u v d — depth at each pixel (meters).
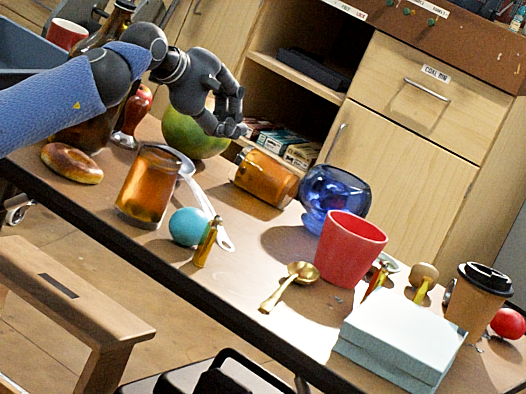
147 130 2.566
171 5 4.076
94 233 2.066
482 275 2.071
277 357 1.890
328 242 2.120
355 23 4.586
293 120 4.669
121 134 2.403
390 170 3.888
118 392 2.301
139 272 3.931
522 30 3.799
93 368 2.340
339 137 3.977
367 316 1.901
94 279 3.754
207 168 2.478
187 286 1.925
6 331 3.246
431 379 1.816
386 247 3.899
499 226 4.179
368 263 2.119
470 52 3.730
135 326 2.400
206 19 4.229
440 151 3.801
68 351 3.272
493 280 2.063
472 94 3.745
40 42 2.581
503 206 4.107
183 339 3.600
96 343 2.284
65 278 2.483
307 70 4.136
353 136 3.952
